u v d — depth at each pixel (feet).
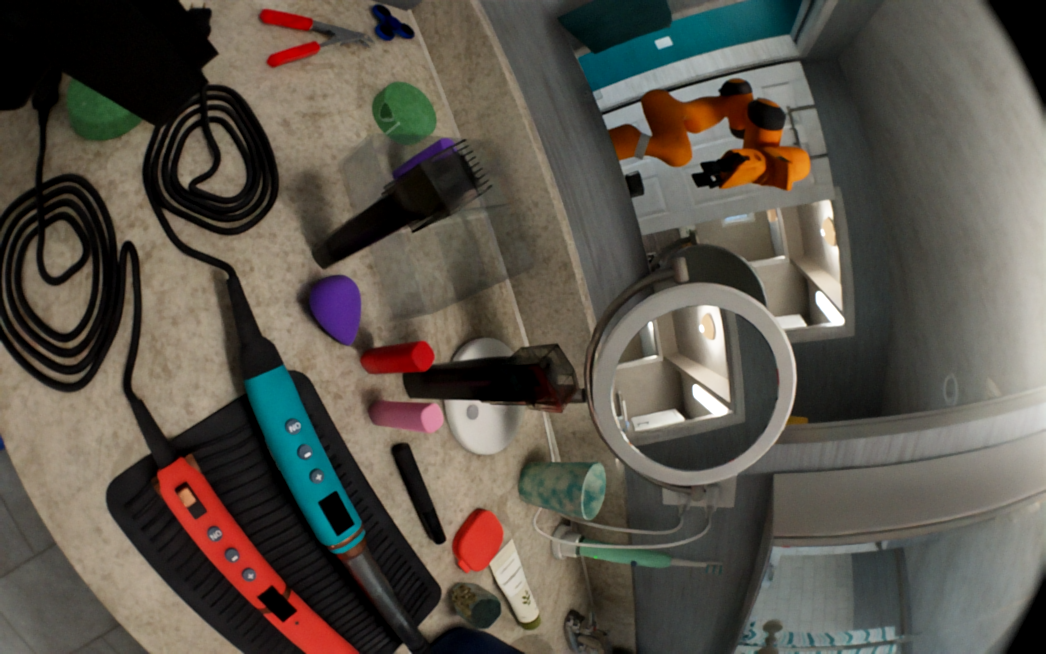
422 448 1.134
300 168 0.888
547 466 1.461
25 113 0.257
